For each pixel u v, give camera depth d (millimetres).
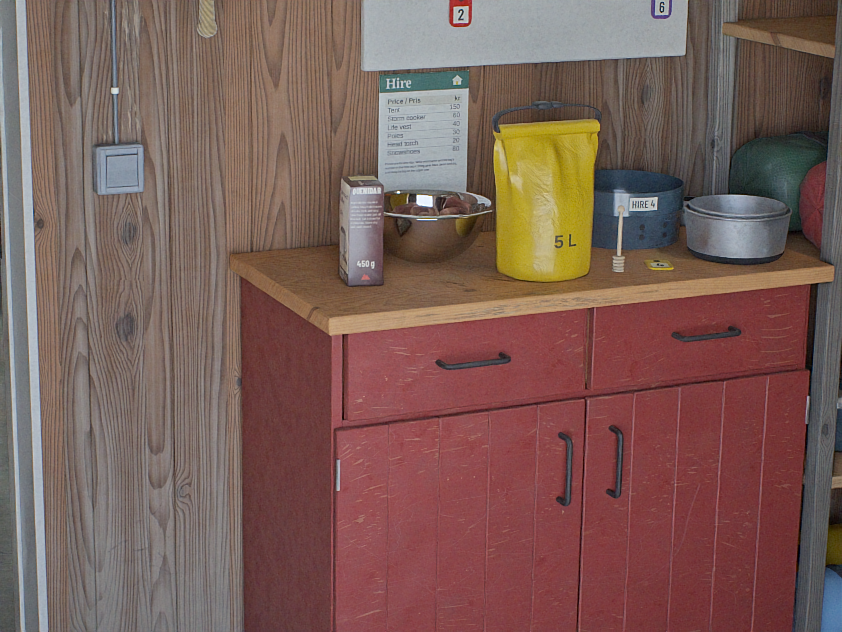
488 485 3195
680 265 3340
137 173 3246
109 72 3216
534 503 3242
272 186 3385
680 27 3621
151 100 3263
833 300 3420
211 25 3118
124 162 3225
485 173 3552
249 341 3379
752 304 3328
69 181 3238
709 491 3385
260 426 3370
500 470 3197
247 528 3484
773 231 3339
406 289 3154
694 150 3727
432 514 3163
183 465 3442
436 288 3164
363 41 3369
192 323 3384
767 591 3493
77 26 3181
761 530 3454
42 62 3166
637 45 3592
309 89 3375
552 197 3172
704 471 3370
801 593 3577
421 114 3460
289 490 3270
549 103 3194
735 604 3470
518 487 3219
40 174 3209
